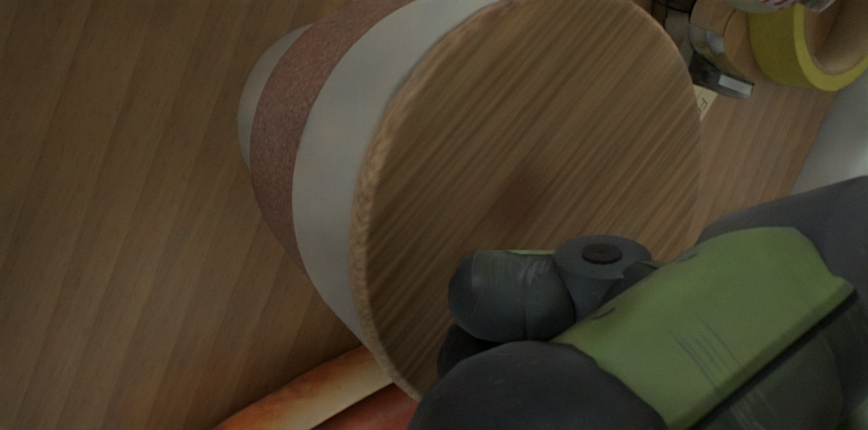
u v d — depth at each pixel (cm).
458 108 12.1
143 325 21.5
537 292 10.1
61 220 19.4
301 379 23.5
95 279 20.3
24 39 17.8
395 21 14.0
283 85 16.1
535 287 10.1
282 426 21.9
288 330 24.4
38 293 19.6
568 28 13.0
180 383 22.7
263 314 23.7
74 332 20.4
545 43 12.7
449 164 12.3
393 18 14.2
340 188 12.5
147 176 20.4
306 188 13.8
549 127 13.4
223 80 20.8
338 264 12.8
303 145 14.1
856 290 5.6
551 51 12.9
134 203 20.4
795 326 5.2
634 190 15.2
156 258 21.2
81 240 19.8
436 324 13.1
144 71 19.6
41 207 19.1
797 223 6.0
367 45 13.9
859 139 39.8
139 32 19.2
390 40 13.4
